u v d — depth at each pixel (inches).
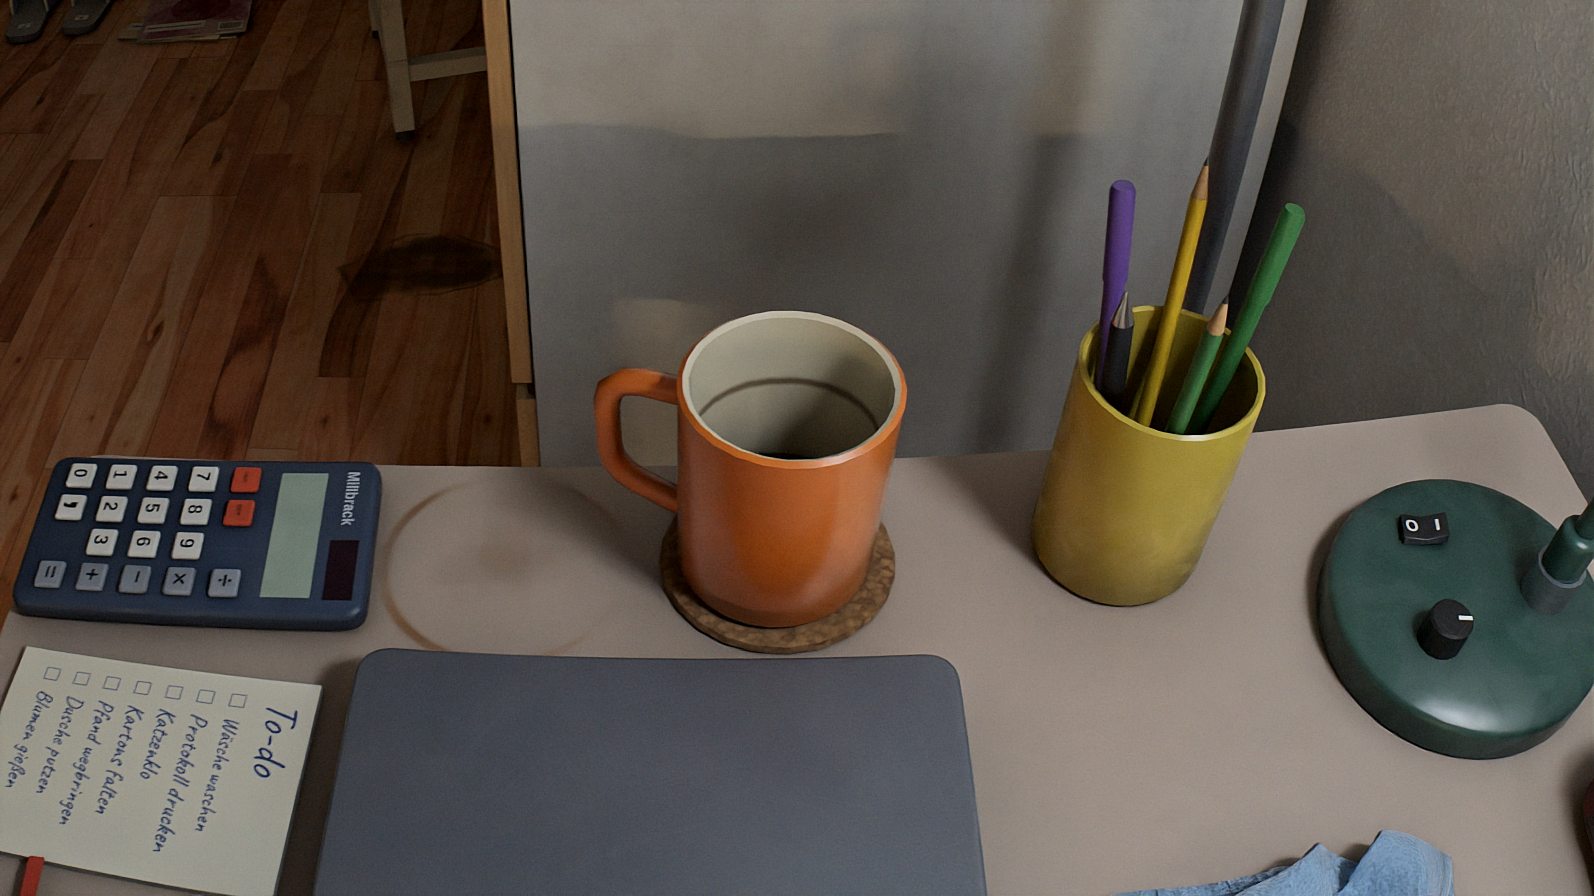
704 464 18.21
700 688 17.85
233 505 21.43
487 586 20.73
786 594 18.92
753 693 17.72
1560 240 22.65
